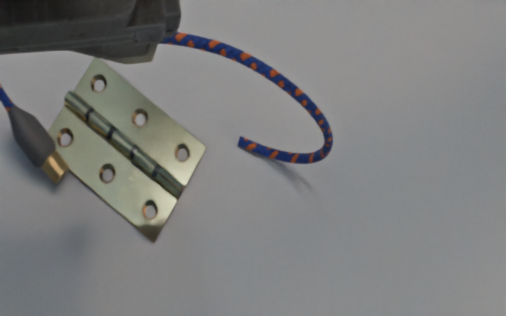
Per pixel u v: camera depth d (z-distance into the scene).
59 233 0.396
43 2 0.209
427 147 0.419
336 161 0.414
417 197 0.410
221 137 0.415
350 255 0.399
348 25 0.439
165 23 0.231
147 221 0.398
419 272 0.398
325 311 0.390
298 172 0.412
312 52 0.433
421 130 0.422
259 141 0.416
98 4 0.212
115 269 0.392
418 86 0.430
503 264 0.402
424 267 0.399
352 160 0.415
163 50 0.429
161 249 0.396
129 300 0.387
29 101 0.416
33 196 0.401
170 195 0.402
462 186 0.413
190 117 0.418
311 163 0.391
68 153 0.406
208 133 0.416
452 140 0.421
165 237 0.398
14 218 0.397
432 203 0.410
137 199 0.401
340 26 0.439
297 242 0.400
